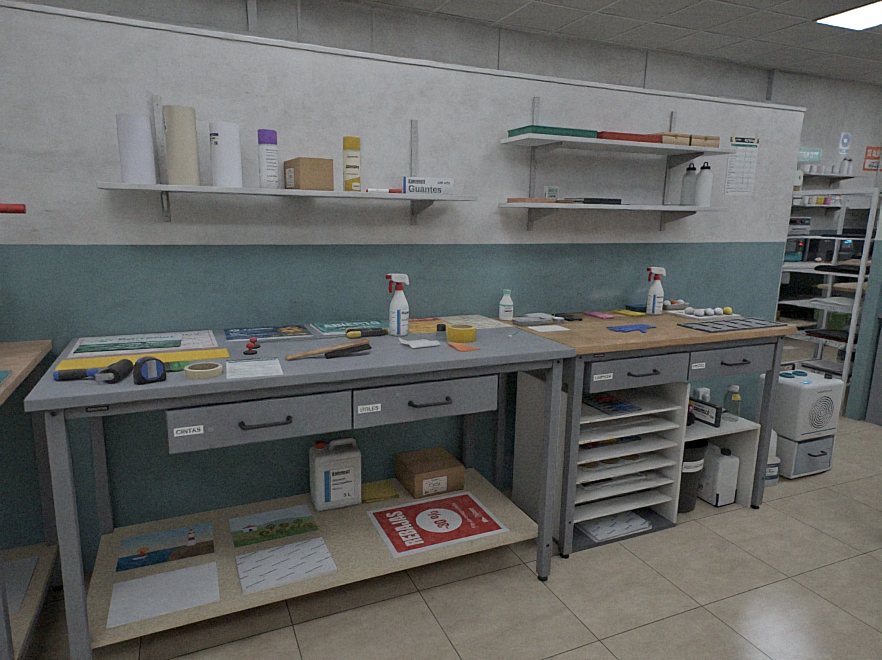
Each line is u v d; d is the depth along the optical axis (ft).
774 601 6.935
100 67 6.314
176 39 6.543
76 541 4.936
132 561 6.471
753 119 10.254
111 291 6.748
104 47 6.296
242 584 6.039
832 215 24.913
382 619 6.465
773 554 7.894
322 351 5.895
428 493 8.005
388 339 6.873
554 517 7.992
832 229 25.087
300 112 7.205
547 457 6.842
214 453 7.571
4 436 6.604
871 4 15.212
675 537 8.238
